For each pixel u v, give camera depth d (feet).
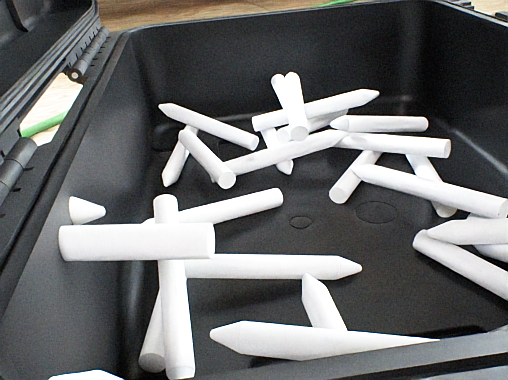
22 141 0.794
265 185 1.372
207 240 0.622
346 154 1.499
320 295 0.817
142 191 1.341
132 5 4.590
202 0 4.519
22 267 0.531
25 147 0.782
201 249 0.624
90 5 1.529
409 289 0.966
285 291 0.989
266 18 1.669
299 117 1.309
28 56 1.010
